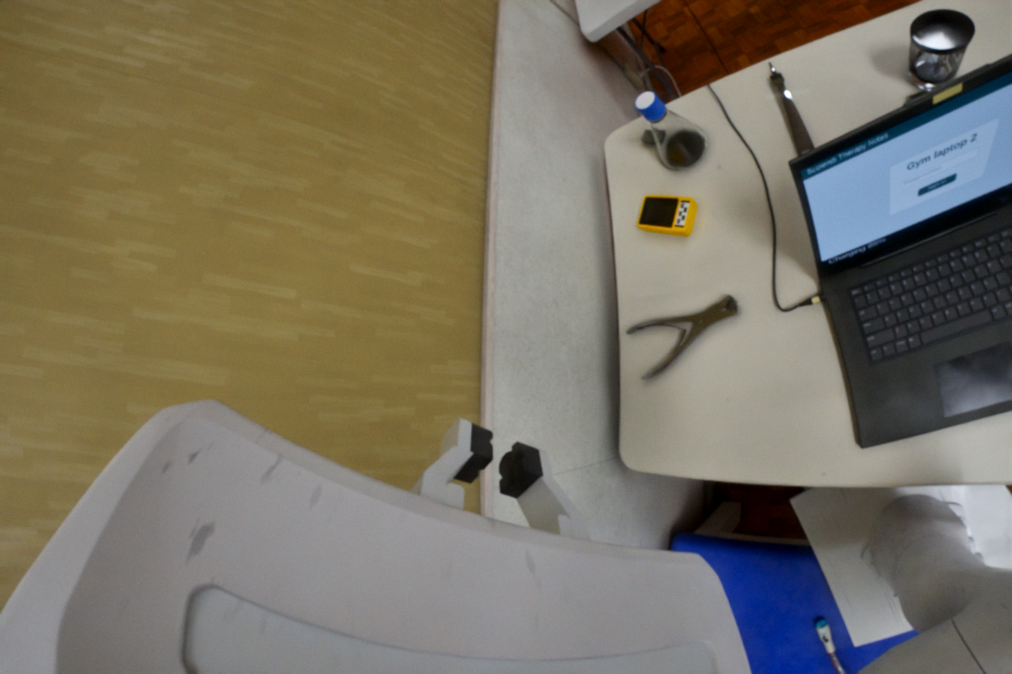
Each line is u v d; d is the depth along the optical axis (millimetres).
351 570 51
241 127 278
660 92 1401
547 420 513
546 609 65
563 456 524
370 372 355
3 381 98
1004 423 144
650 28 1462
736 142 481
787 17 855
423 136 453
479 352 460
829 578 337
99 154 166
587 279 651
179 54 216
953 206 183
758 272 445
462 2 577
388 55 428
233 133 272
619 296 649
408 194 423
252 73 284
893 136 162
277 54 306
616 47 1243
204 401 58
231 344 260
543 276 564
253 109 288
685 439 499
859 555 312
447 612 54
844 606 296
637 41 1533
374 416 348
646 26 1484
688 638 70
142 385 193
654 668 60
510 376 479
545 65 731
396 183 413
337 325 338
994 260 163
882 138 169
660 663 62
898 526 249
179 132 228
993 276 164
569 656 55
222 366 251
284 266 307
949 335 208
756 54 998
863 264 305
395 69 434
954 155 142
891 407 259
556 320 566
